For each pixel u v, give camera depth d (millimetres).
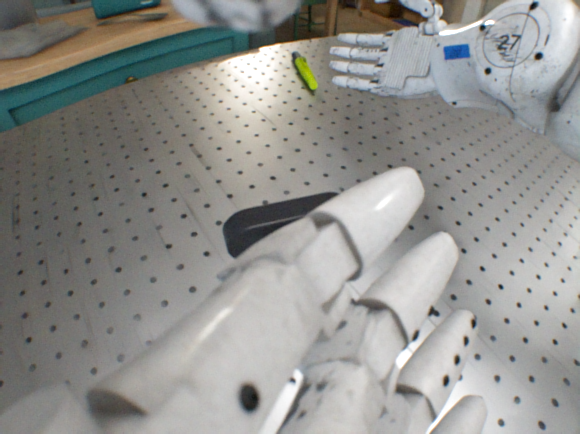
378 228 57
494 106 230
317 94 475
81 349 208
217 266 270
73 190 319
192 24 586
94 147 371
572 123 144
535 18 156
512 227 318
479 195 349
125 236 283
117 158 357
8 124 477
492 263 285
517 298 259
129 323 229
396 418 52
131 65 584
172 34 575
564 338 229
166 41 591
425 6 263
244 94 464
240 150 373
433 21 271
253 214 107
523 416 188
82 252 267
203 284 257
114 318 230
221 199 320
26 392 180
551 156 429
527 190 364
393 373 54
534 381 205
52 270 251
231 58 559
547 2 151
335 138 400
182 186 330
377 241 56
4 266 246
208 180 338
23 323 213
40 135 391
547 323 240
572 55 147
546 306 254
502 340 232
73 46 500
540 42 153
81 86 540
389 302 59
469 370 216
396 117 446
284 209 109
